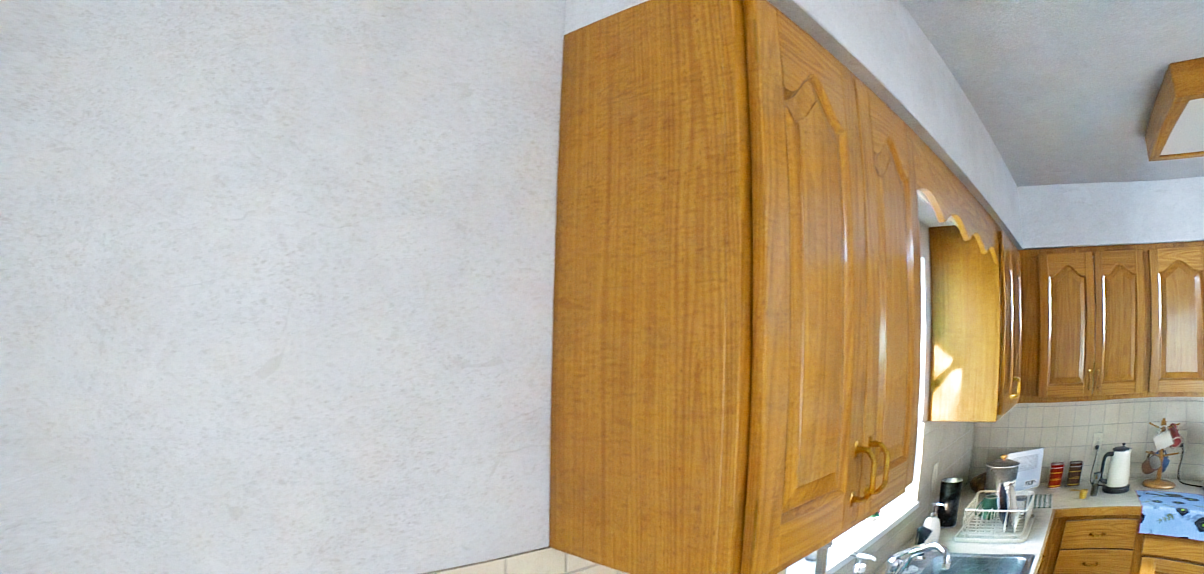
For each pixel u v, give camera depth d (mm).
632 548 764
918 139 1263
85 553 399
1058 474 2442
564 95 908
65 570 382
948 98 1455
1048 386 2454
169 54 503
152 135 501
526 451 854
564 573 882
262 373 601
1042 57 1282
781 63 750
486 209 822
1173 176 1881
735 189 699
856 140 913
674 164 761
